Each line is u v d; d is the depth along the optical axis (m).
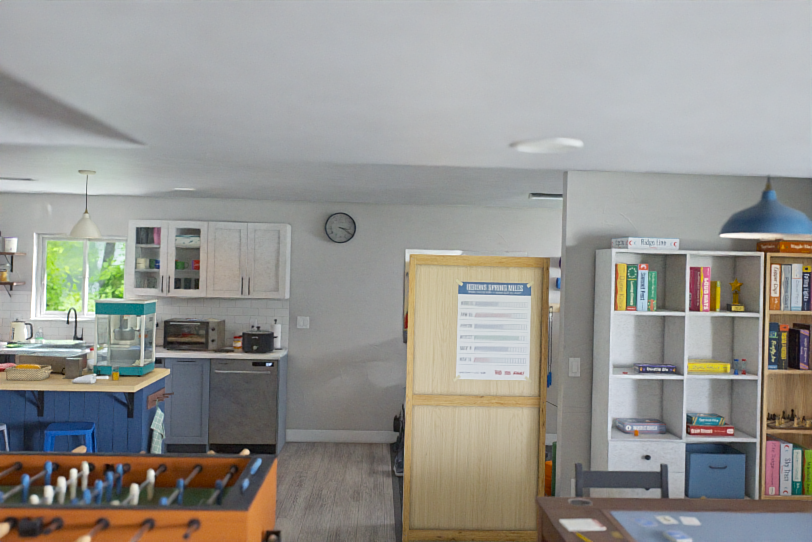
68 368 5.308
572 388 4.788
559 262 7.686
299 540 4.892
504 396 4.894
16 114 2.316
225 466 3.330
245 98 1.602
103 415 5.313
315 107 1.676
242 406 6.991
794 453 4.501
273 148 2.289
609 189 4.802
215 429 6.980
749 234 3.078
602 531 2.915
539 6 0.998
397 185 5.937
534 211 7.725
